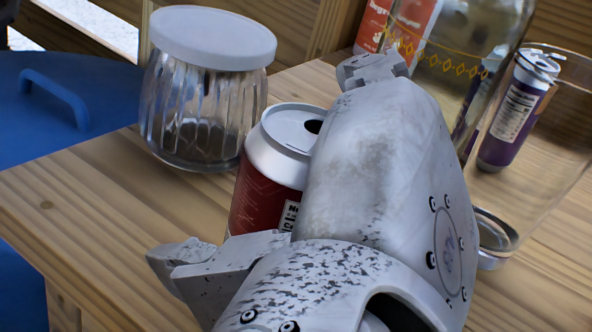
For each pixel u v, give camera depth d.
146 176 0.371
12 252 0.552
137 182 0.363
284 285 0.101
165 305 0.282
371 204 0.124
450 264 0.137
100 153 0.380
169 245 0.198
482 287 0.365
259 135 0.240
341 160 0.137
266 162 0.232
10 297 0.635
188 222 0.342
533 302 0.365
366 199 0.125
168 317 0.276
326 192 0.133
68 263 0.291
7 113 0.707
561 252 0.429
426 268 0.123
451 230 0.146
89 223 0.318
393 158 0.130
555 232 0.453
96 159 0.373
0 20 1.007
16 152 0.650
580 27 0.592
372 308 0.123
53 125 0.709
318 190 0.136
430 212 0.131
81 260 0.293
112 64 0.945
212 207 0.361
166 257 0.183
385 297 0.119
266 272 0.110
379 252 0.108
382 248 0.116
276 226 0.244
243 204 0.252
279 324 0.090
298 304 0.094
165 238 0.324
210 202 0.365
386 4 0.637
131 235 0.319
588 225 0.479
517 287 0.375
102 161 0.373
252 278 0.113
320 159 0.143
